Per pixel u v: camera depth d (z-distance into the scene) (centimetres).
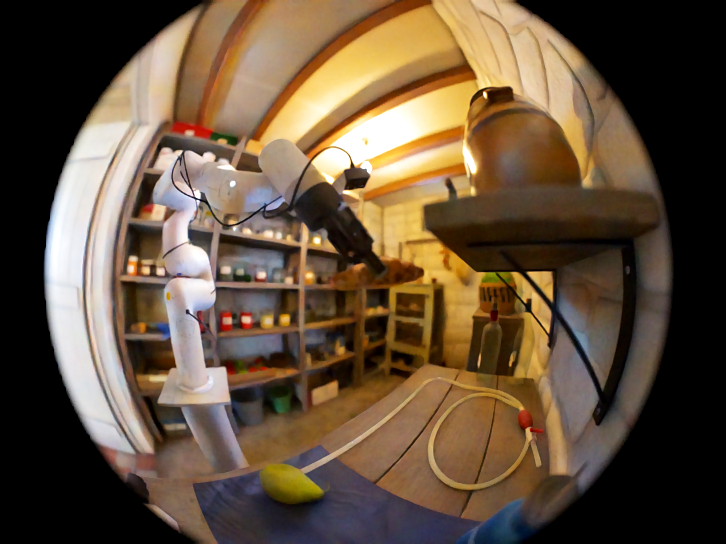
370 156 150.1
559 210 6.9
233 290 120.2
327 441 24.7
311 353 154.7
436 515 6.6
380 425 30.3
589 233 6.6
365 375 189.2
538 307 47.4
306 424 108.9
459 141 110.5
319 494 10.9
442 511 7.1
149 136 32.1
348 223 21.7
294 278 153.6
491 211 10.8
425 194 217.8
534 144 9.0
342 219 21.3
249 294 129.8
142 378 38.2
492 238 14.7
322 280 171.0
